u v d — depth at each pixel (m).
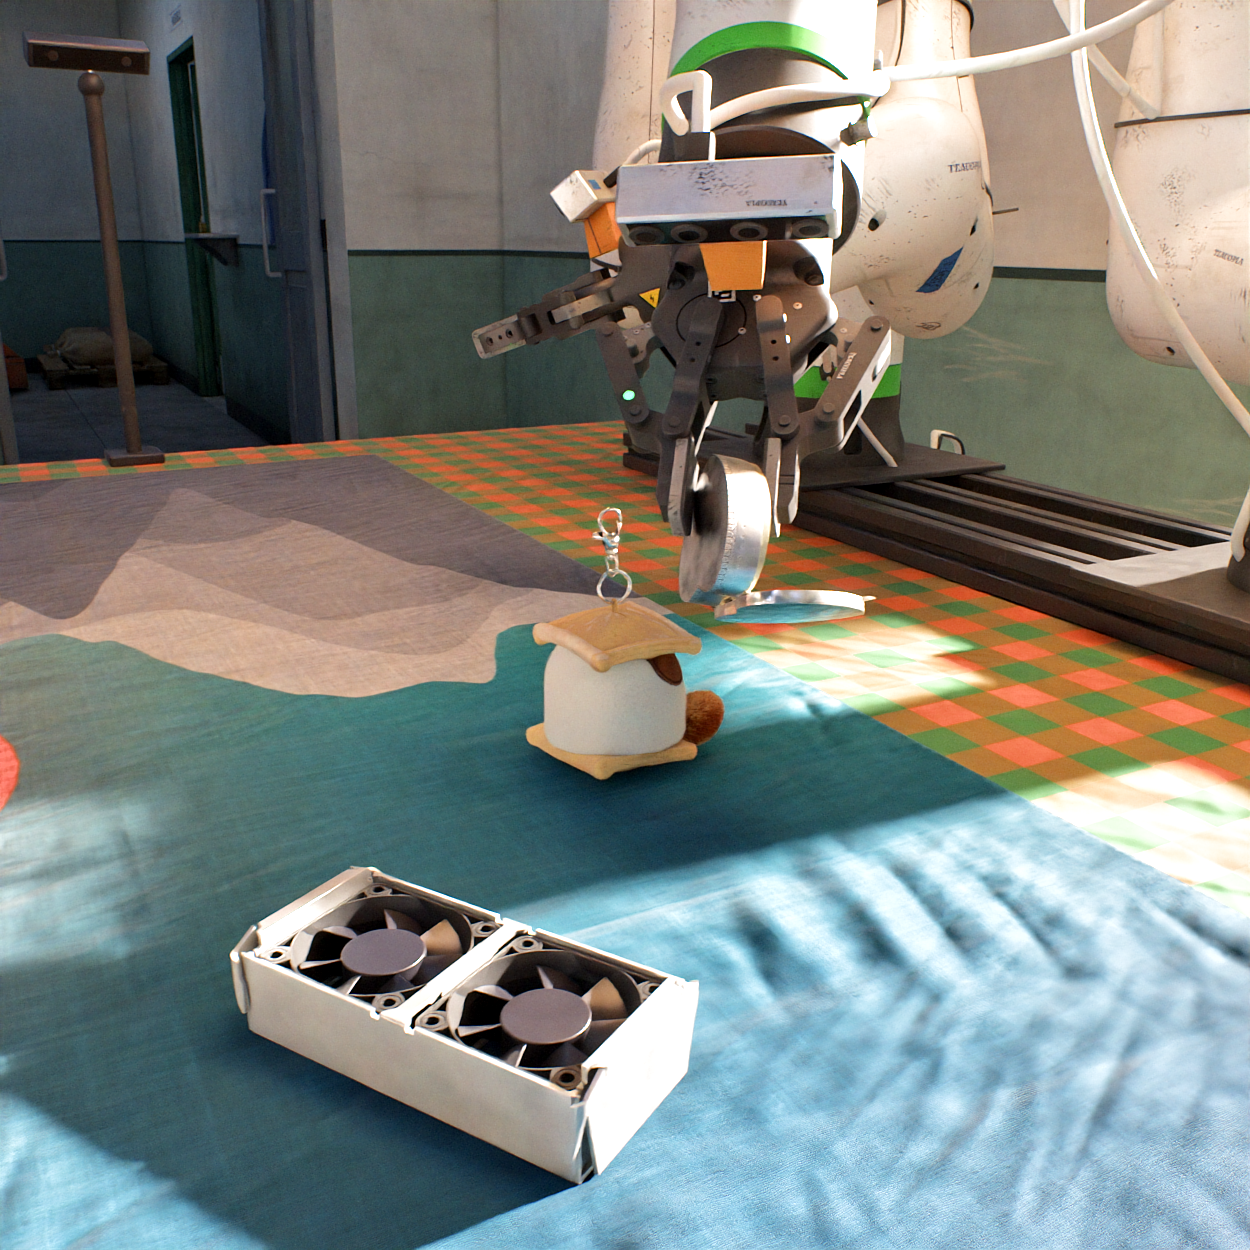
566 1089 0.341
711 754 0.632
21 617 0.849
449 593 0.912
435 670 0.751
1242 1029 0.414
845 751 0.636
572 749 0.588
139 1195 0.339
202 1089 0.382
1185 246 0.813
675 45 0.601
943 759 0.627
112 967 0.445
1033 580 0.887
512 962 0.404
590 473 1.380
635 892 0.499
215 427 6.826
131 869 0.514
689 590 0.513
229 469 1.386
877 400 1.170
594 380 3.710
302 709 0.688
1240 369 0.795
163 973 0.442
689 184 0.485
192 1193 0.340
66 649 0.785
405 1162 0.352
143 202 9.221
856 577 0.965
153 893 0.495
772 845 0.538
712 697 0.619
